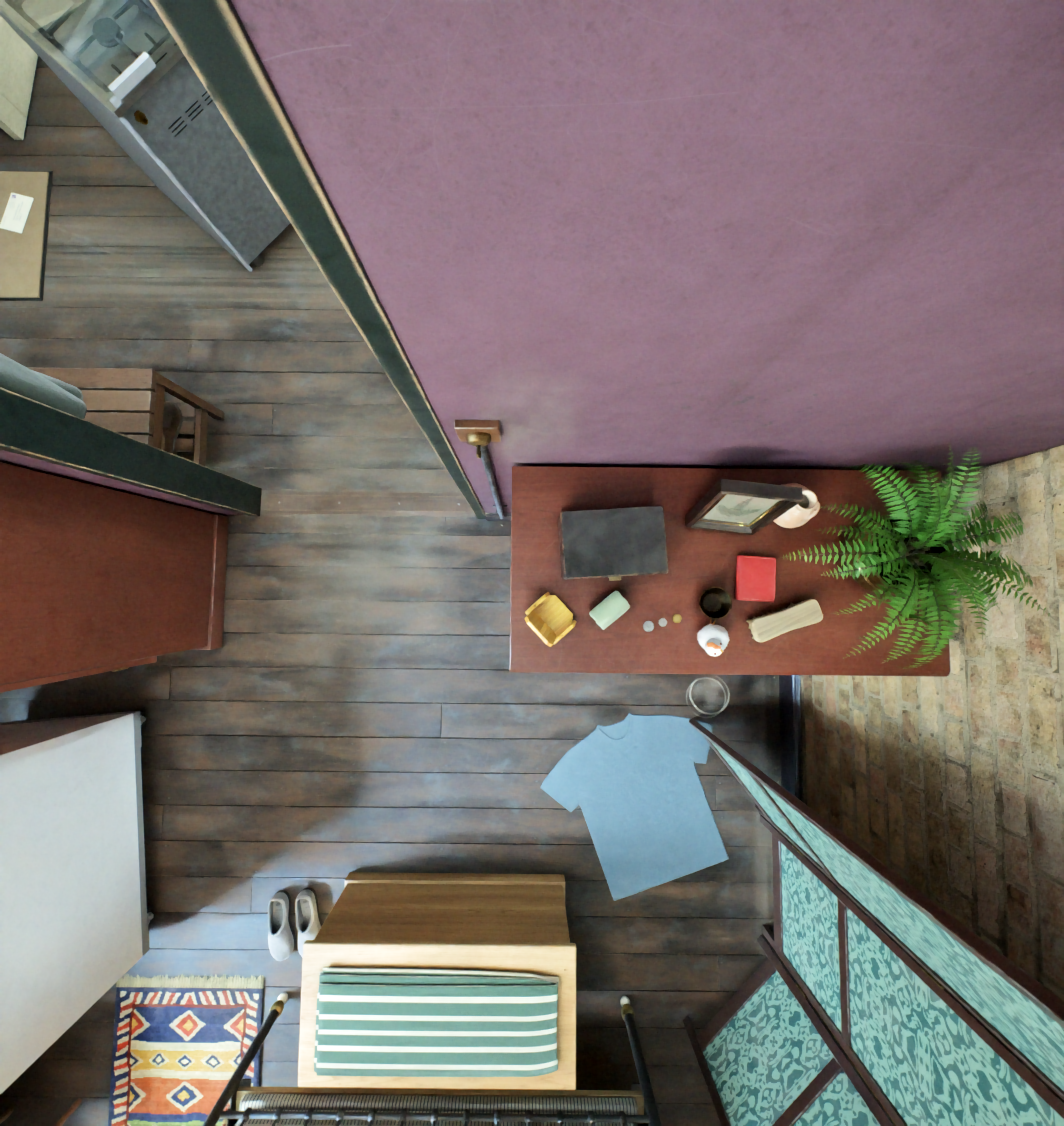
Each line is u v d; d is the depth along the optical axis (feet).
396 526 7.236
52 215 7.552
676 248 1.499
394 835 6.951
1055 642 3.472
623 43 0.938
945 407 2.761
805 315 1.856
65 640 4.715
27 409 3.831
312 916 6.697
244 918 6.878
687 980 6.825
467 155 1.185
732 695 7.079
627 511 3.711
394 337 2.015
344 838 6.948
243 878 6.913
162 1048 6.739
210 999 6.781
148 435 5.866
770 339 2.035
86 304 7.455
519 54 0.960
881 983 4.630
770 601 3.906
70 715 7.057
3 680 4.155
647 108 1.065
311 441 7.319
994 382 2.428
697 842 6.930
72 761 5.699
